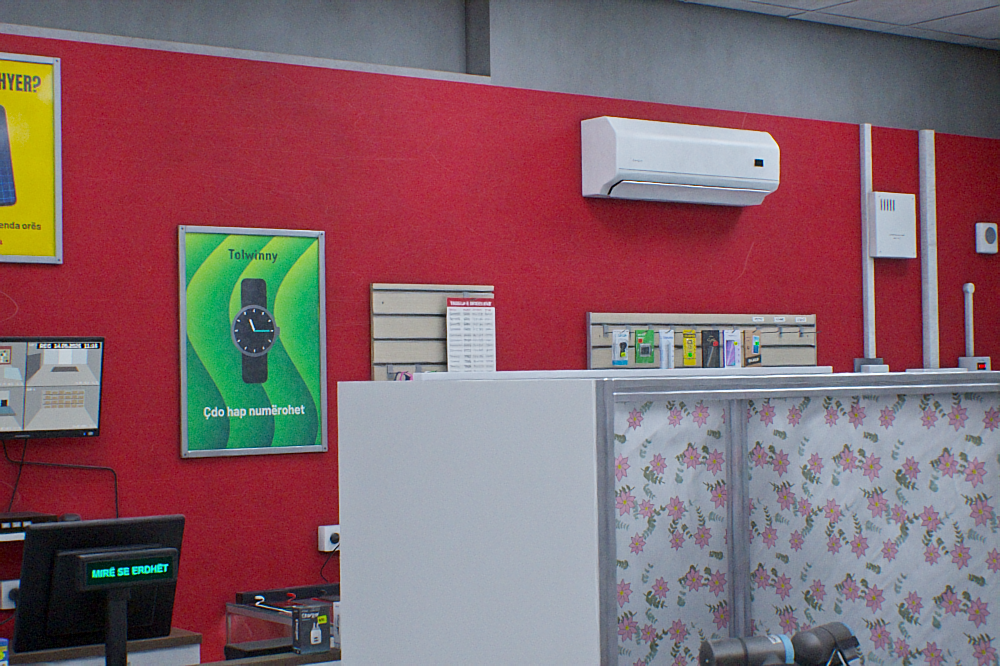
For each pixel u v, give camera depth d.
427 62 6.581
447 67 6.636
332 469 5.939
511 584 3.129
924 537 3.788
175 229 5.612
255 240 5.777
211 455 5.652
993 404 3.631
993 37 8.055
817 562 4.059
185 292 5.612
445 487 3.312
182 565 5.596
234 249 5.729
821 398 4.047
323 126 5.953
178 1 5.969
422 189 6.190
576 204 6.610
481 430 3.209
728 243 7.081
